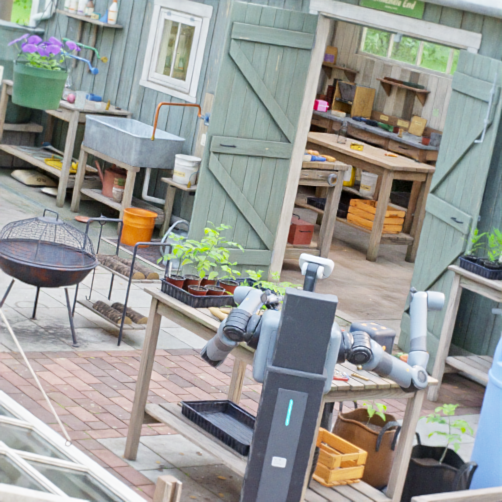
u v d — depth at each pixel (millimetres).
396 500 6057
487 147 8655
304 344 5085
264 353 5211
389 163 12125
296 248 12210
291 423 5125
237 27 9971
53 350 8097
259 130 10333
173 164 11470
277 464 5155
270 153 10410
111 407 7335
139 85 12187
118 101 12437
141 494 6281
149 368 6577
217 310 6247
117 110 12185
